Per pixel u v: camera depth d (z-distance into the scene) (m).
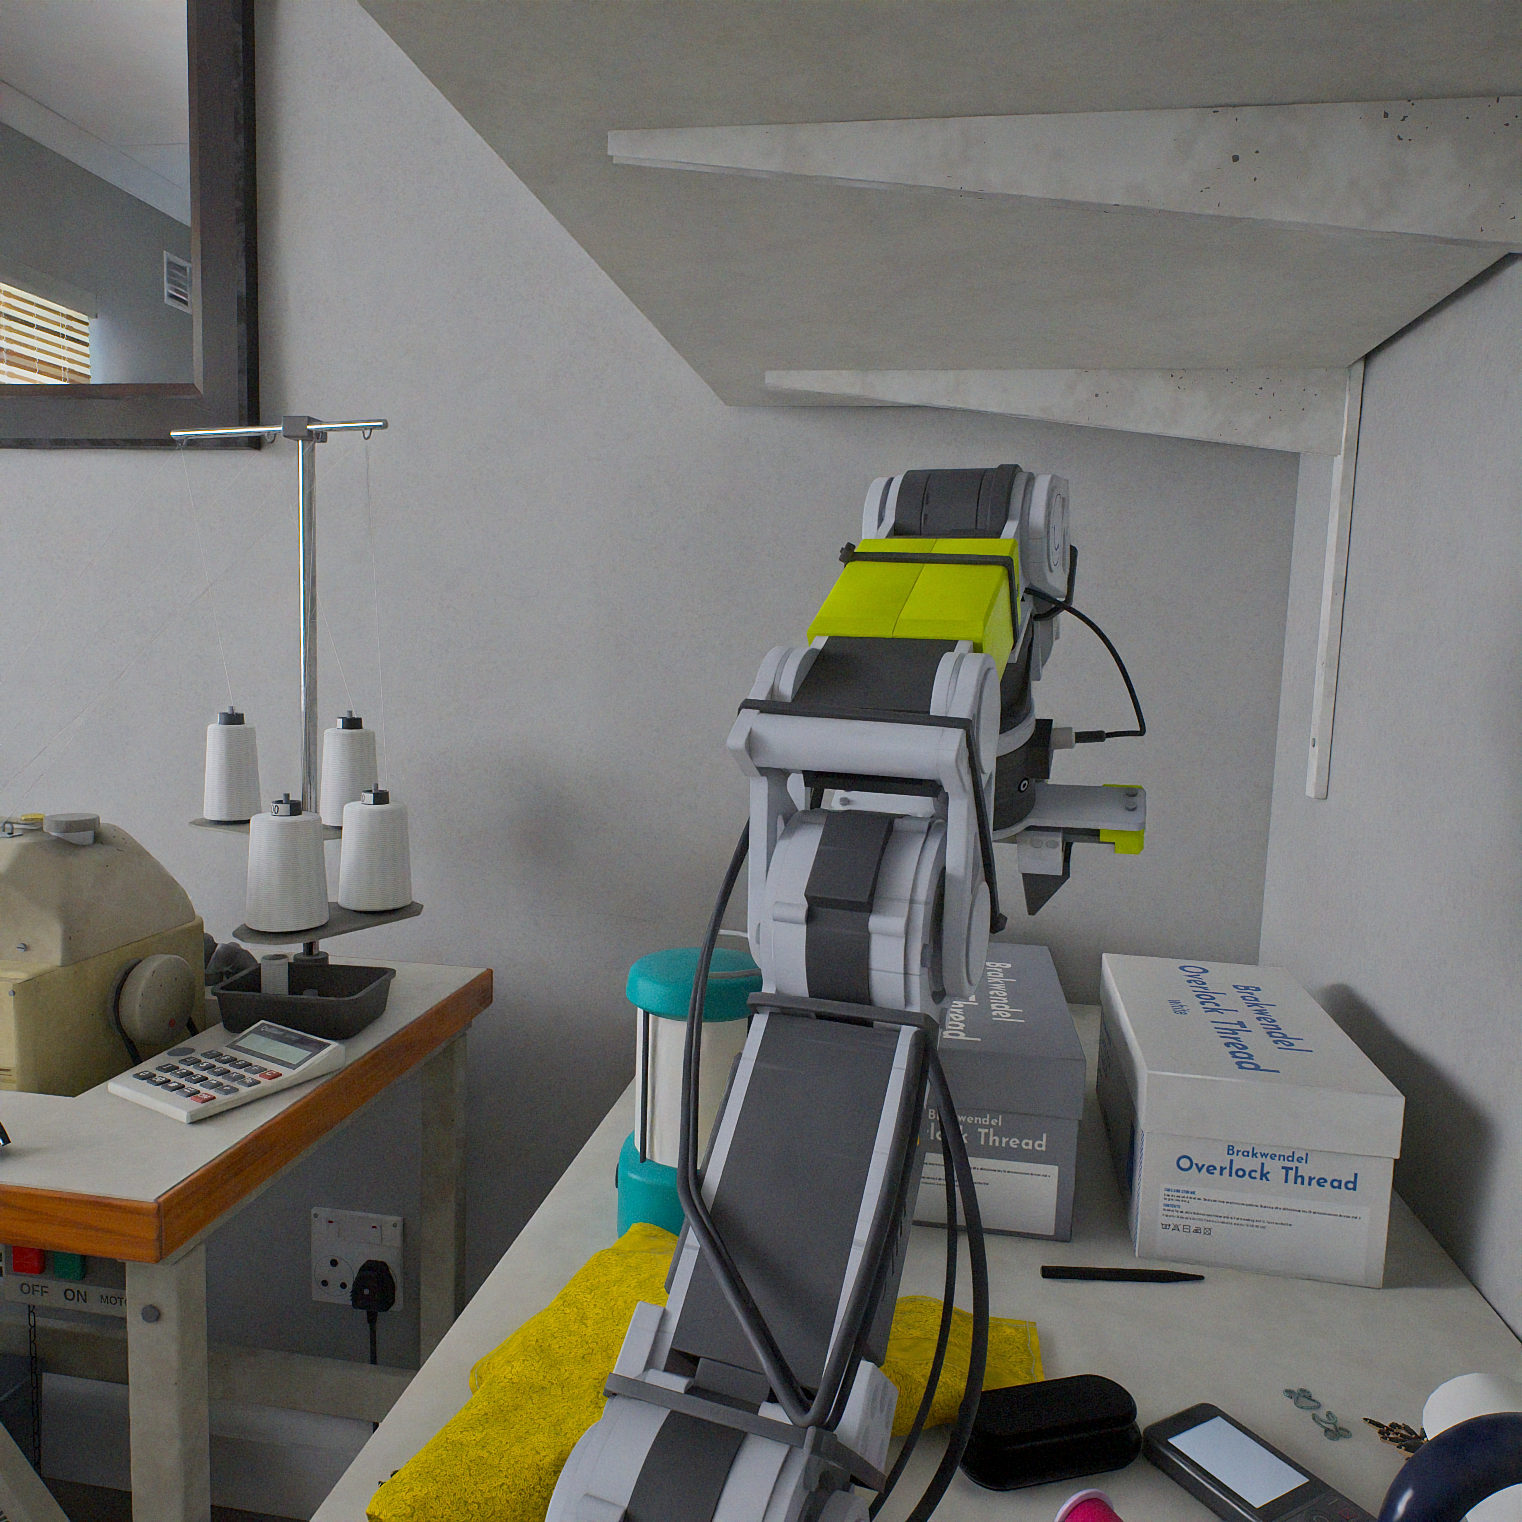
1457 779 0.784
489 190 1.290
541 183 0.660
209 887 1.435
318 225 1.326
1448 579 0.814
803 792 0.441
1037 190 0.557
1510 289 0.744
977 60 0.506
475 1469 0.482
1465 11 0.456
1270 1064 0.743
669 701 1.316
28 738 1.455
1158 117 0.545
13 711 1.455
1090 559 1.226
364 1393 1.306
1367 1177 0.706
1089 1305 0.684
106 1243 0.734
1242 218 0.553
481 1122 1.407
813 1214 0.349
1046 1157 0.751
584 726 1.335
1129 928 1.258
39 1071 0.912
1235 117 0.540
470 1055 1.401
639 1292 0.580
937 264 0.777
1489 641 0.748
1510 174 0.524
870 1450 0.321
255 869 1.032
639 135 0.585
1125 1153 0.811
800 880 0.392
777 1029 0.390
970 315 0.893
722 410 1.273
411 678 1.364
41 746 1.453
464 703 1.356
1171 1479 0.542
